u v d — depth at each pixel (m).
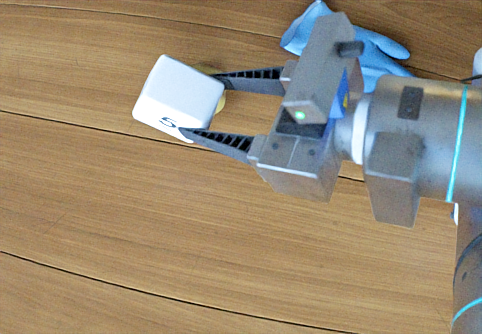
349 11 0.617
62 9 0.615
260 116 0.561
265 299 0.491
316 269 0.502
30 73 0.580
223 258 0.505
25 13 0.614
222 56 0.588
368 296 0.492
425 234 0.515
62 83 0.574
